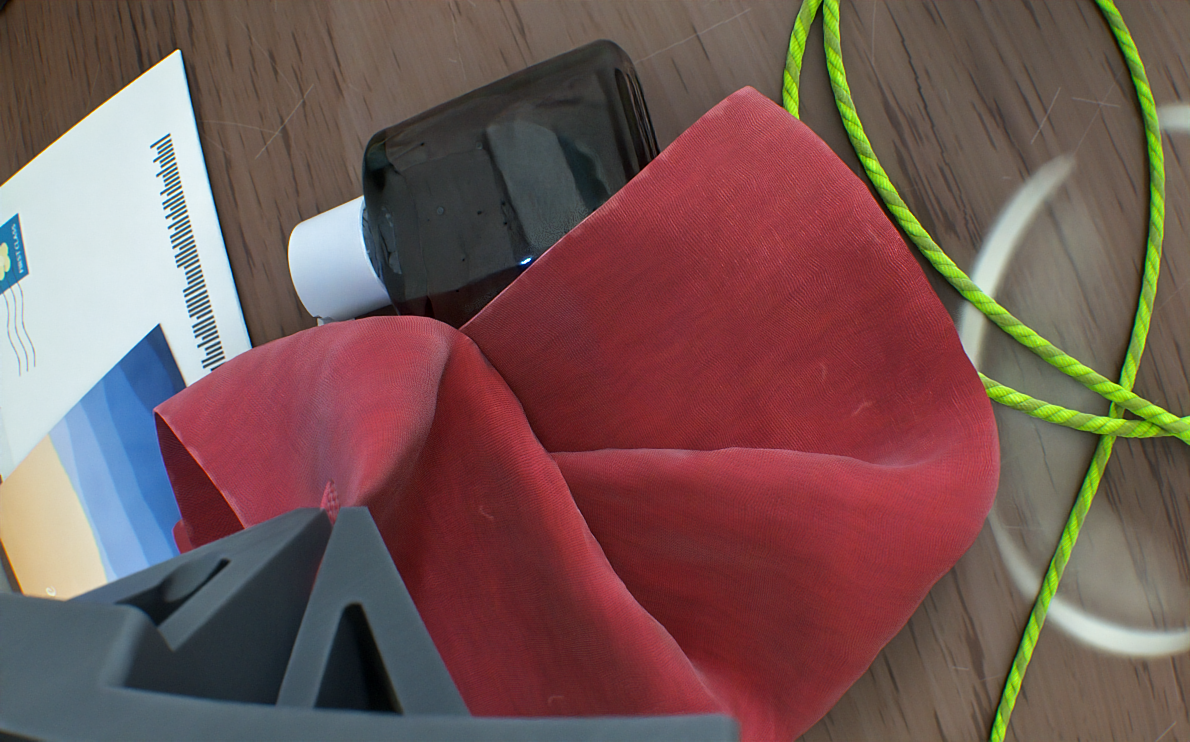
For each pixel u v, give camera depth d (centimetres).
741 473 17.2
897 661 18.4
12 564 24.9
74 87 23.7
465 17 20.3
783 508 16.8
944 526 15.9
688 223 17.0
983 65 17.4
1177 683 16.6
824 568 16.6
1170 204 16.4
